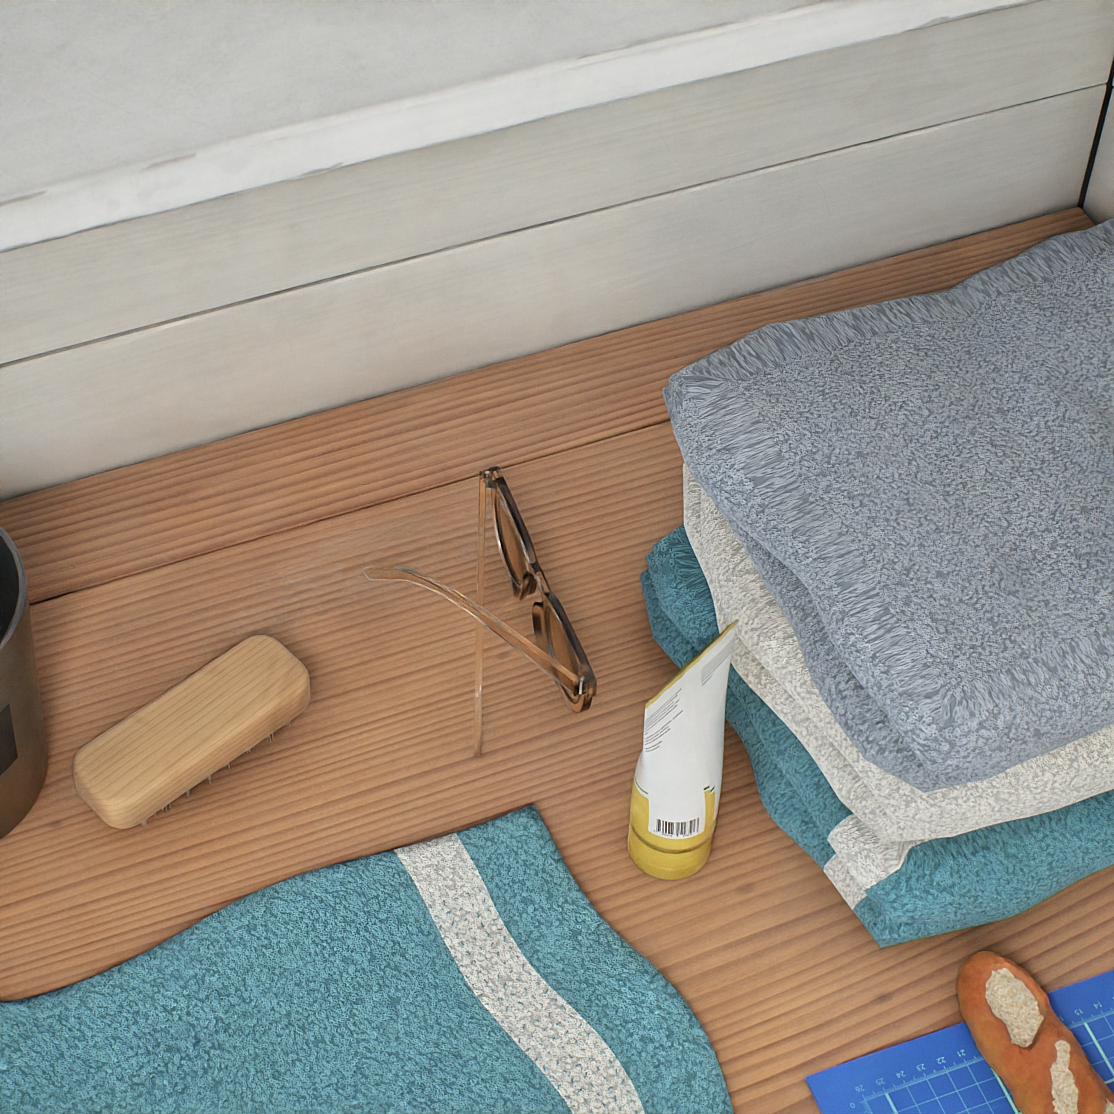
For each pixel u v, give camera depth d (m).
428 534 1.251
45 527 1.245
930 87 1.318
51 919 1.092
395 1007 1.064
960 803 1.031
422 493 1.269
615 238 1.306
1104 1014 1.074
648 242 1.318
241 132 0.753
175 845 1.121
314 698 1.179
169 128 0.753
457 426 1.302
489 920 1.095
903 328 1.118
